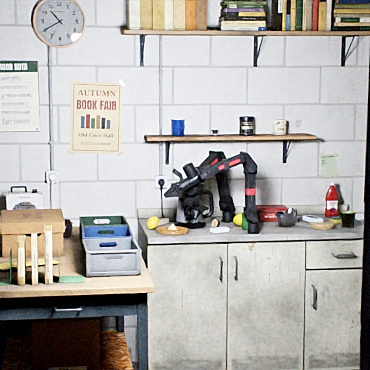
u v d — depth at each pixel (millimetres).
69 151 5301
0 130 5224
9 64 5180
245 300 4967
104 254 4085
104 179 5358
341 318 5063
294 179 5528
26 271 4198
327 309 5044
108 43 5249
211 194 5130
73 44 5177
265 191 5512
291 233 4934
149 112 5340
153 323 4910
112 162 5350
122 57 5272
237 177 5474
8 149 5252
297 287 5000
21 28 5167
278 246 4950
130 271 4111
